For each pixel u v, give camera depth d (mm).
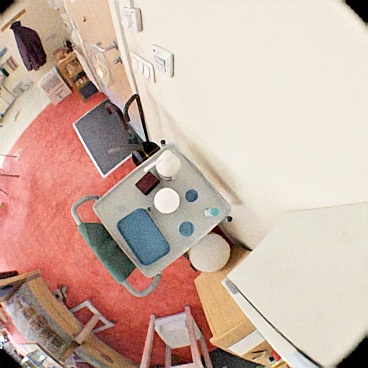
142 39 311
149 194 574
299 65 113
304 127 174
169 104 516
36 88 1627
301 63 108
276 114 208
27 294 518
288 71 134
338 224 149
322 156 171
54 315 576
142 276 1177
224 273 872
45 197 1268
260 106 226
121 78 716
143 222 547
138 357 888
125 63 488
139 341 975
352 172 124
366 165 93
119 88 904
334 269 99
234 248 1096
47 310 558
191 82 330
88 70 681
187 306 1098
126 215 553
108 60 650
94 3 231
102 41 497
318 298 87
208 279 937
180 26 198
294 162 238
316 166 193
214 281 861
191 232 530
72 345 402
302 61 104
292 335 69
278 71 147
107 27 357
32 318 379
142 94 653
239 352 334
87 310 1028
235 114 296
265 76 172
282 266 199
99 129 1450
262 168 340
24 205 1221
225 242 898
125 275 402
